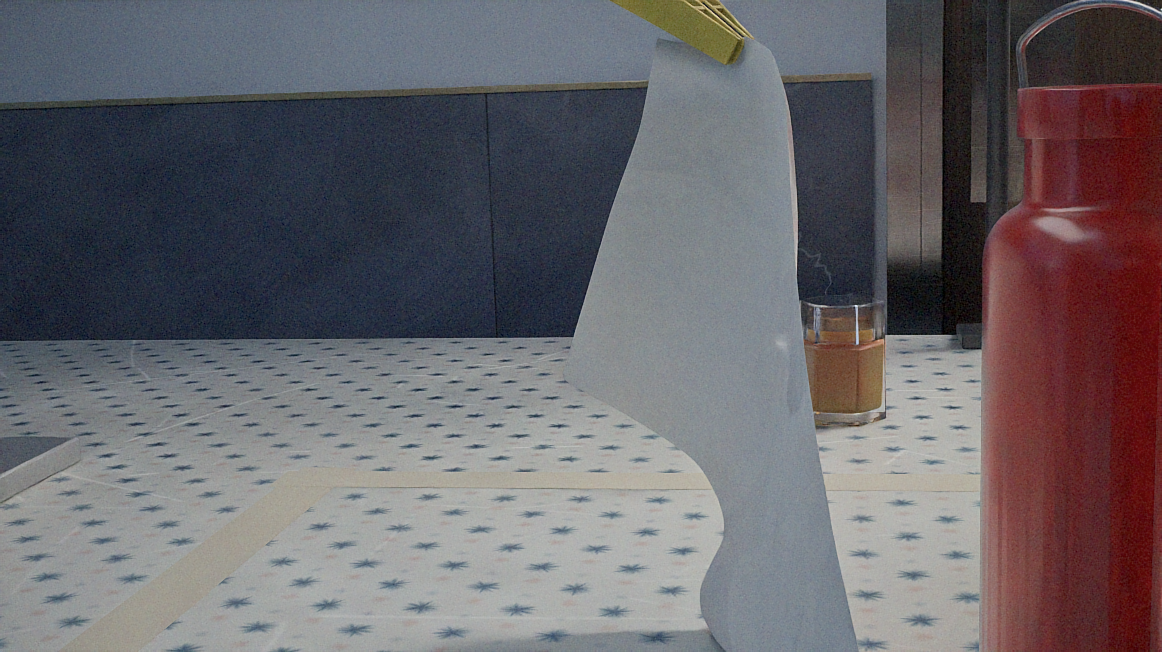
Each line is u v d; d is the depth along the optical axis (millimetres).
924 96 1533
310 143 1669
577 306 1643
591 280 651
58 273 1754
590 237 1627
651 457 927
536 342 1345
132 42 1702
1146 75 1639
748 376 624
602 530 782
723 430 659
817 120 1561
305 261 1694
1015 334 472
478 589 698
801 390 465
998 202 1235
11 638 656
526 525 795
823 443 946
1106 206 460
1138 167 458
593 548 752
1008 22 1214
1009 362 476
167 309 1736
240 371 1257
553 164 1621
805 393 458
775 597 481
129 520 831
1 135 1738
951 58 1674
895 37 1529
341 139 1662
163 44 1695
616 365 681
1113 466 461
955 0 1663
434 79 1643
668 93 558
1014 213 482
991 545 495
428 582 710
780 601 475
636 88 1591
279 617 670
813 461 446
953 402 1047
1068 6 479
